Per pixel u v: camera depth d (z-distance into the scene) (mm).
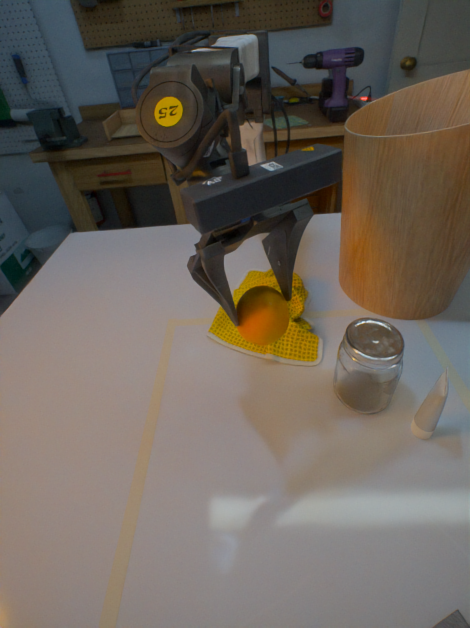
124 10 1500
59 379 532
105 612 311
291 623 295
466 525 340
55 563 343
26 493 400
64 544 356
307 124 1297
